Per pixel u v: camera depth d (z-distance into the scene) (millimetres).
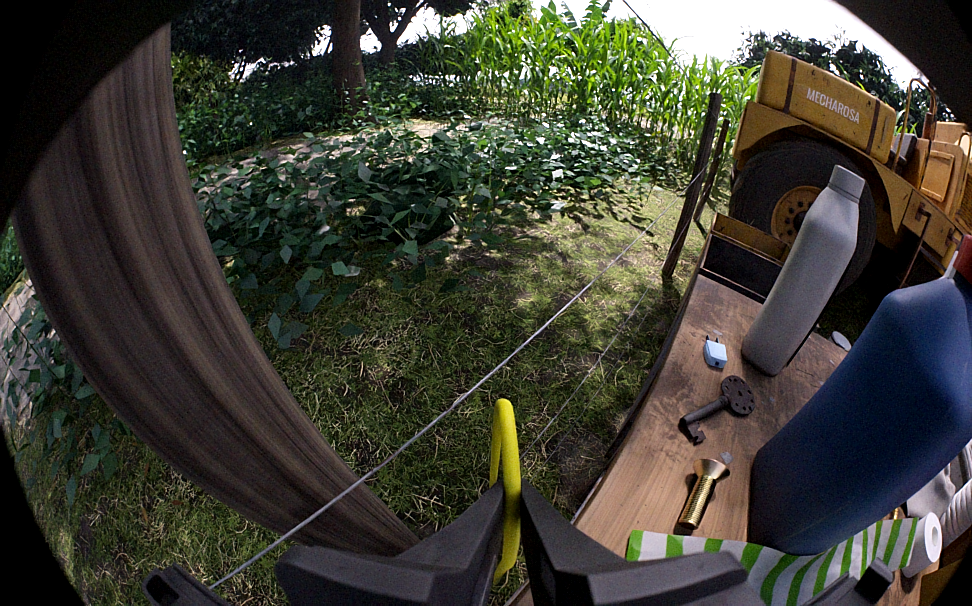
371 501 216
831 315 1794
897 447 52
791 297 225
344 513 164
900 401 60
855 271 1387
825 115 1160
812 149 1347
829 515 79
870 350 95
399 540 262
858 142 1050
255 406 99
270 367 124
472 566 52
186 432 65
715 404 229
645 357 1448
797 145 1423
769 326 252
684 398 248
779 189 1658
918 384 50
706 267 1392
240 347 96
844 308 2001
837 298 2152
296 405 143
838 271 179
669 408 240
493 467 203
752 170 1744
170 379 60
